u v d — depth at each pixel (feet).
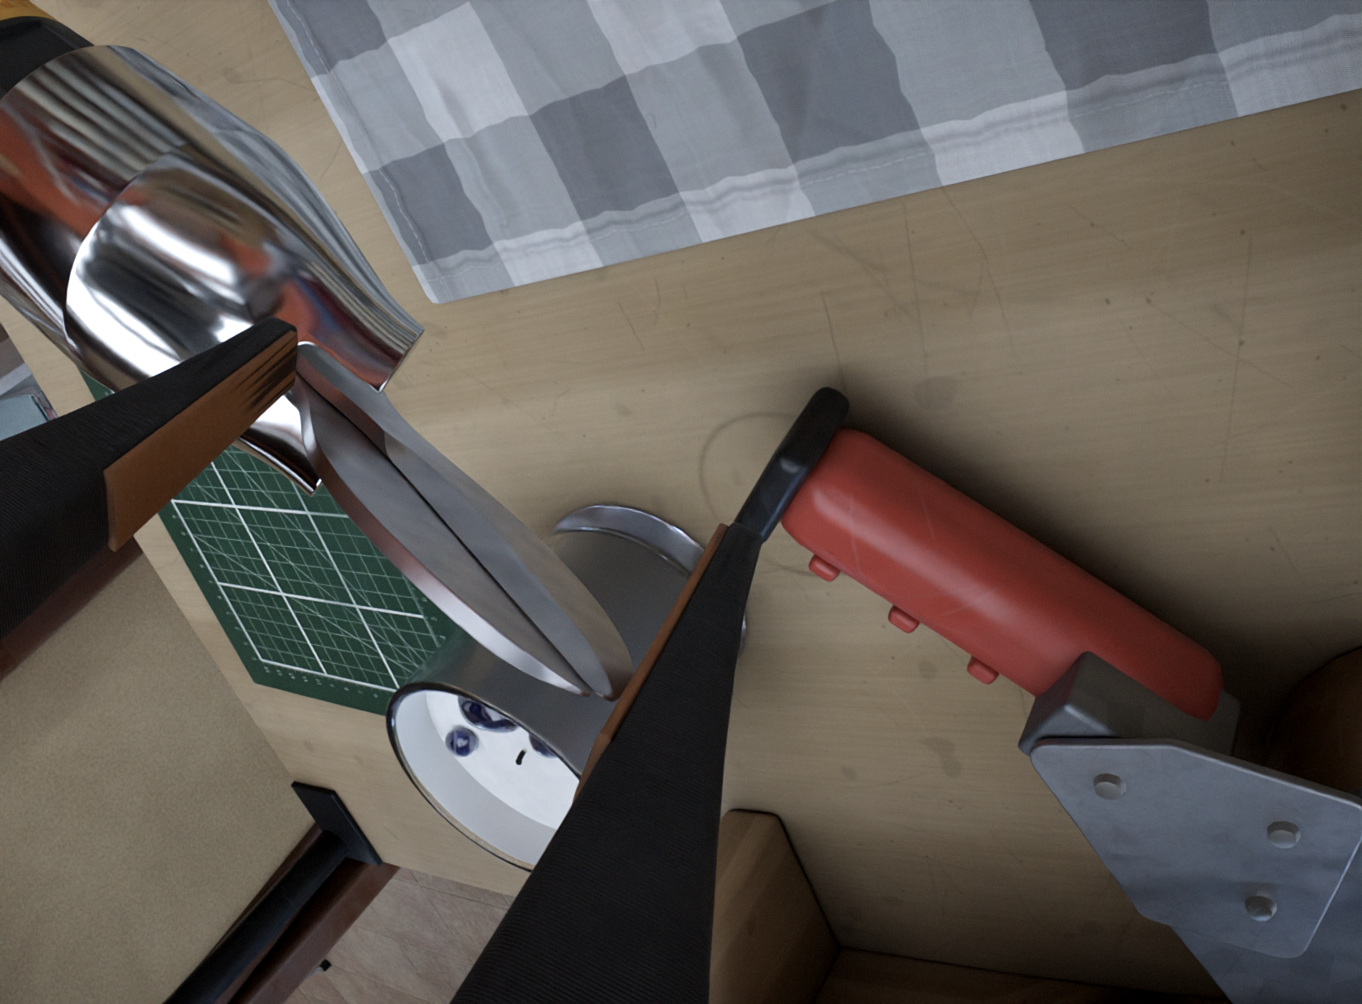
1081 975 1.176
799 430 0.945
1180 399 0.820
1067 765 0.812
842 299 0.978
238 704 3.044
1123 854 0.815
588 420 1.242
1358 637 0.796
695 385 1.128
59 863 2.599
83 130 0.583
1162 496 0.866
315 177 1.315
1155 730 0.791
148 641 2.899
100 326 0.572
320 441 0.450
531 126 1.089
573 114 1.053
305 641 1.865
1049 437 0.911
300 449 0.542
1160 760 0.754
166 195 0.560
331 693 1.904
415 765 1.232
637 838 0.301
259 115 1.321
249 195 0.568
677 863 0.295
